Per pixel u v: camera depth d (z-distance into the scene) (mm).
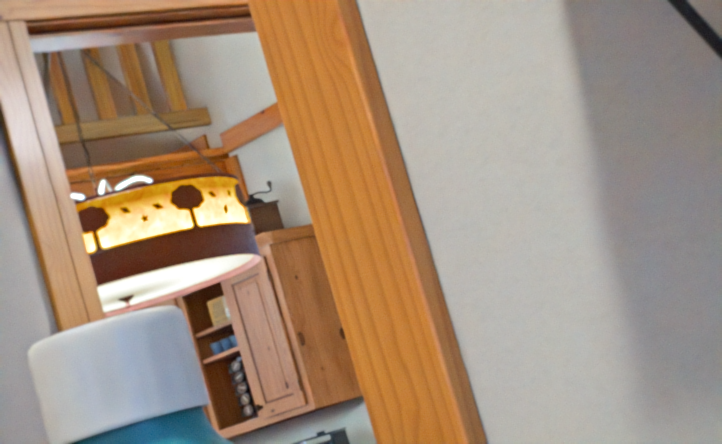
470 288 1173
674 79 1025
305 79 1235
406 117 1195
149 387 563
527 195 1123
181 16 3433
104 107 8374
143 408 560
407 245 1183
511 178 1131
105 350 561
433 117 1176
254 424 8317
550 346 1127
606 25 1056
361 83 1196
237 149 8624
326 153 1230
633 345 1076
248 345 8234
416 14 1174
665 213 1043
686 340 1045
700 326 1036
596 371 1101
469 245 1168
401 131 1200
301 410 8041
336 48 1207
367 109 1194
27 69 3137
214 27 3541
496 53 1125
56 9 3210
